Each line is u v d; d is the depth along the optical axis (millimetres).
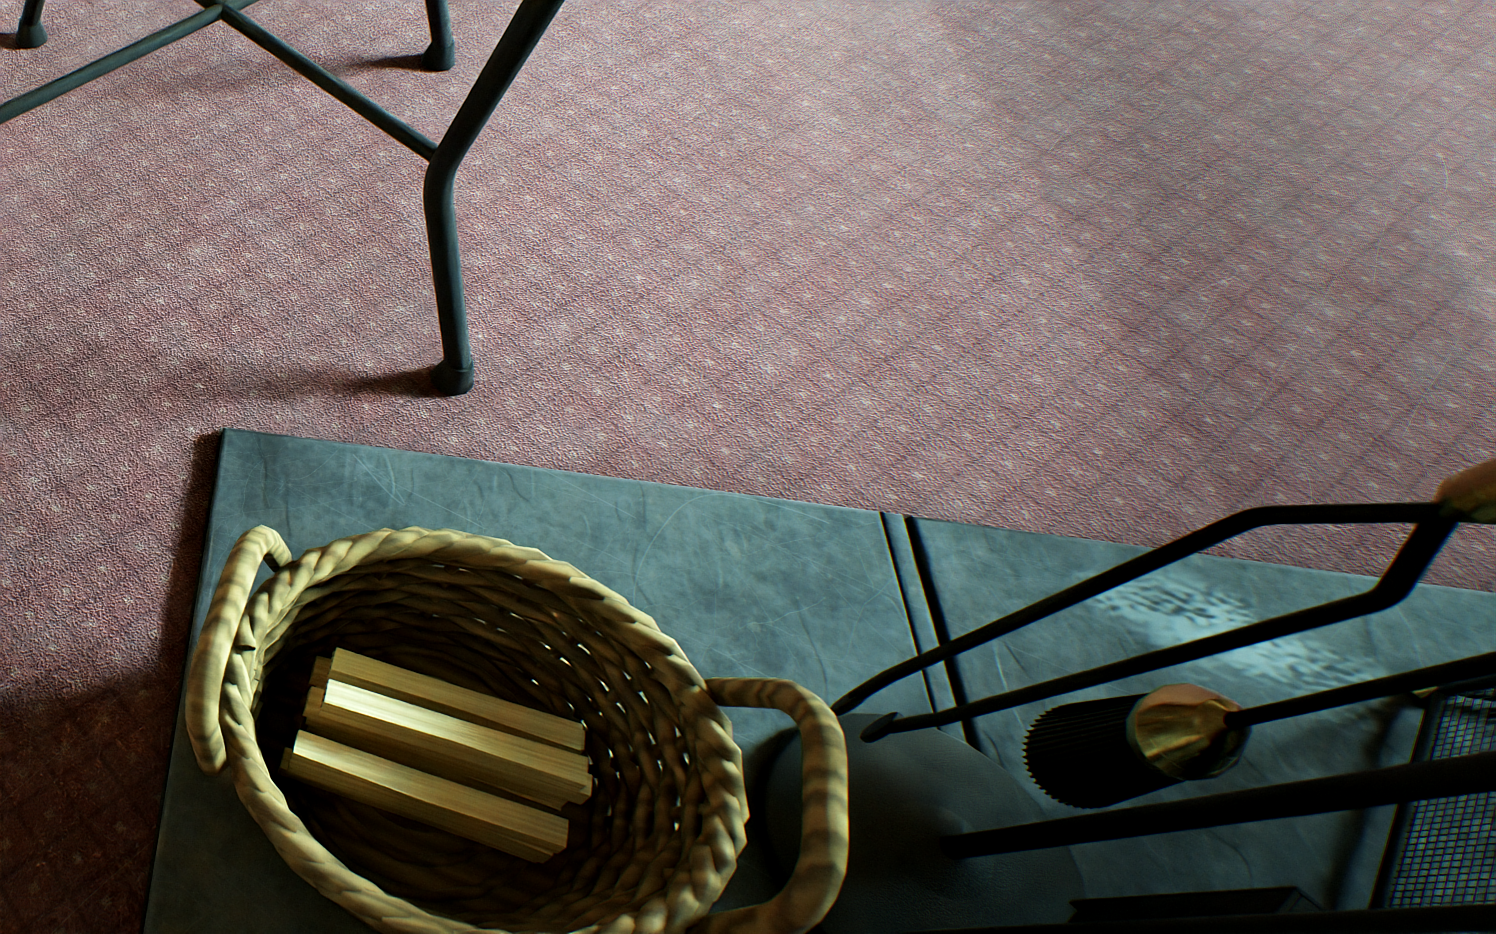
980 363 855
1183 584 724
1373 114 1007
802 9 1142
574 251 947
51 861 662
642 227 960
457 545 603
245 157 1041
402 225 976
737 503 776
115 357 899
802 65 1086
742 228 954
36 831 673
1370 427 805
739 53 1102
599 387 858
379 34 1148
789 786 644
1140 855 626
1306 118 1008
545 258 943
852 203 967
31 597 770
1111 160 985
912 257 925
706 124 1039
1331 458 790
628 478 807
